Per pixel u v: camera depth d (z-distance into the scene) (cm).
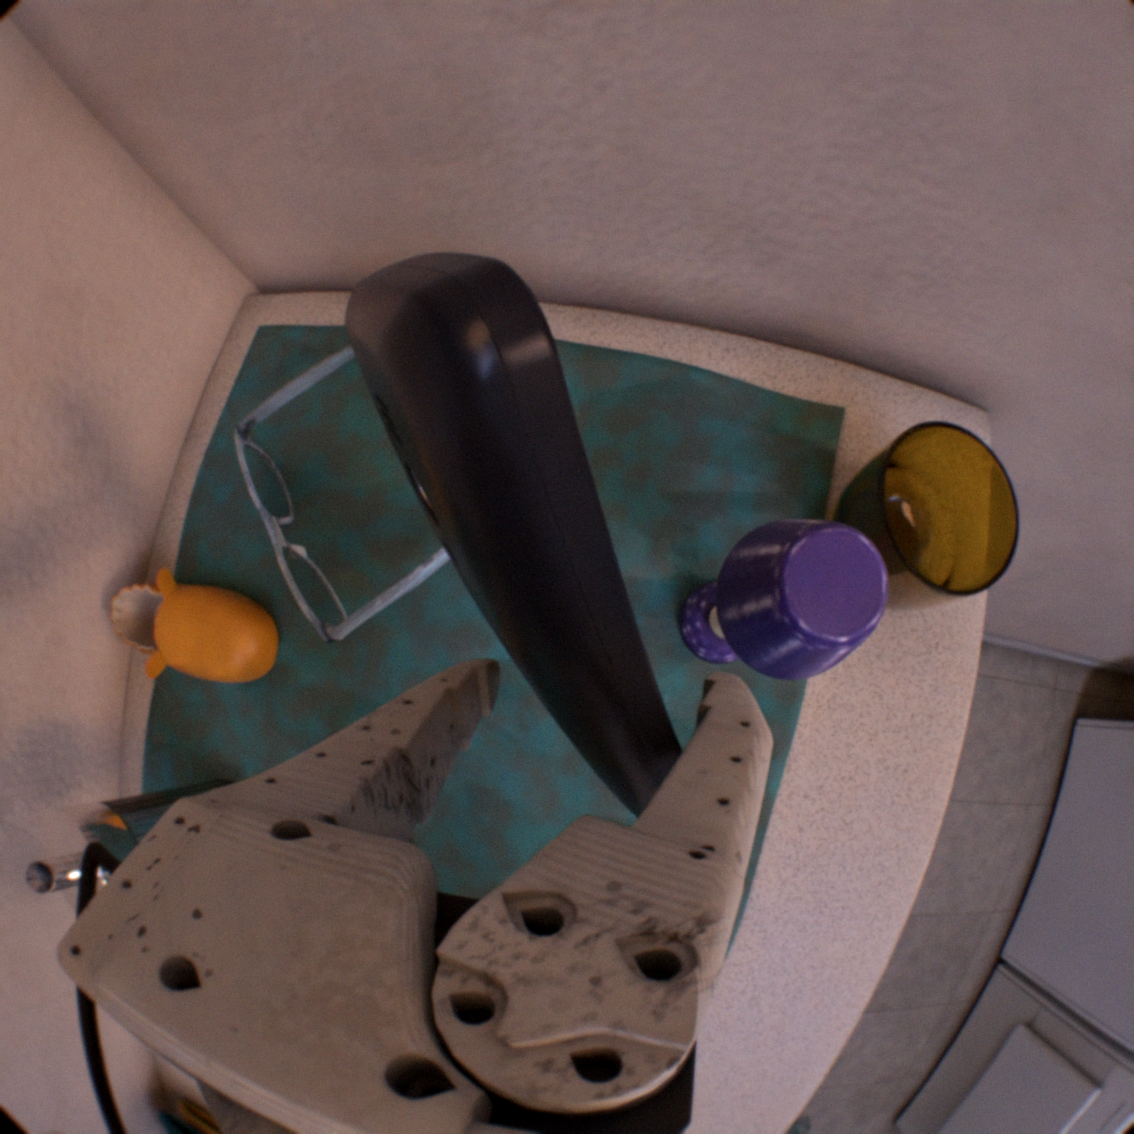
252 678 29.5
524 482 5.3
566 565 6.0
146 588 27.7
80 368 23.1
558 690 7.6
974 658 26.7
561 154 21.3
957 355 26.8
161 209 24.4
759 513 29.2
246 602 29.7
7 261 14.1
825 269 24.5
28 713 22.1
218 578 32.1
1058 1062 40.7
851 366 30.3
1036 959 74.8
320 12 12.3
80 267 20.0
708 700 9.4
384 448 32.2
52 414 21.8
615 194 23.5
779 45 12.4
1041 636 92.2
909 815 25.7
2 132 8.0
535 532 5.7
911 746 26.4
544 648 6.9
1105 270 14.3
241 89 16.3
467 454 5.1
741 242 24.7
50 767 23.8
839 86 13.4
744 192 21.1
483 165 22.8
